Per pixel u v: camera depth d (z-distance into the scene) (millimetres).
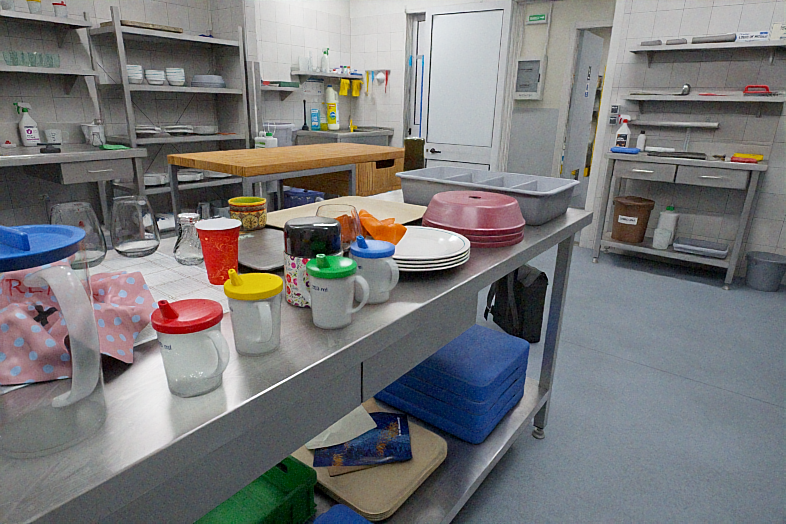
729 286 3394
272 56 4618
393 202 1543
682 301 3173
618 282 3490
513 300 2492
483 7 4299
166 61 3840
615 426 1910
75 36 3320
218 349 651
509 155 6393
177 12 3829
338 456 1360
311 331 708
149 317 664
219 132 4196
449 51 4588
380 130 5328
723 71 3449
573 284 3428
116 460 448
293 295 790
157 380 576
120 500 442
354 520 1100
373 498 1224
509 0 4164
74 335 558
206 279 897
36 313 624
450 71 4632
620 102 3895
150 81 3458
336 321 742
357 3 5211
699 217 3749
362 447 1393
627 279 3555
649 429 1897
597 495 1568
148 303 712
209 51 4096
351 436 1429
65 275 677
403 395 1586
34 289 673
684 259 3509
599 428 1896
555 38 5706
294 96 4927
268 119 4733
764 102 3349
